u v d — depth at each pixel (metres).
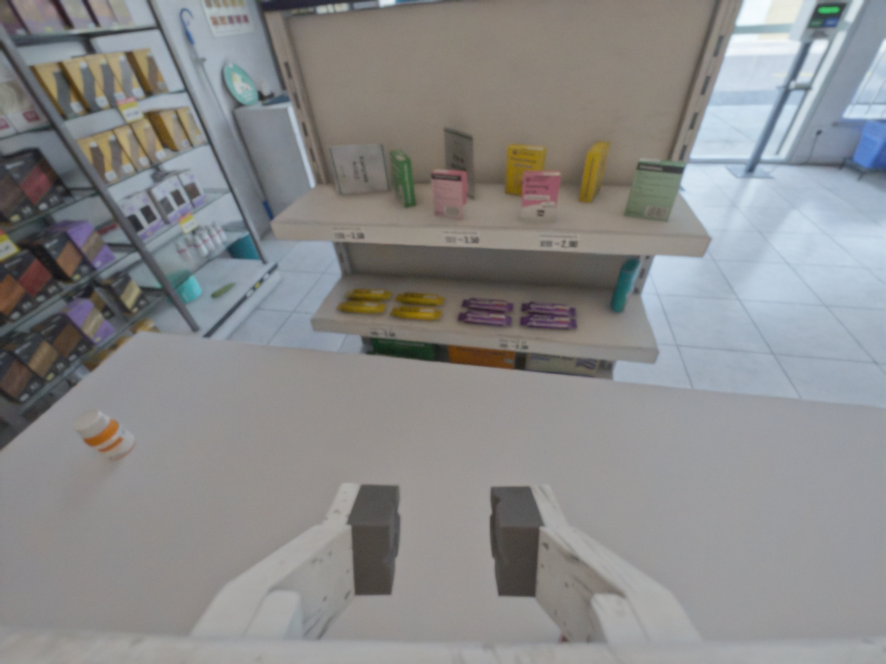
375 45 0.624
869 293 1.888
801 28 2.493
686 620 0.053
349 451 0.532
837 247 2.231
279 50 0.645
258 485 0.501
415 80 0.647
